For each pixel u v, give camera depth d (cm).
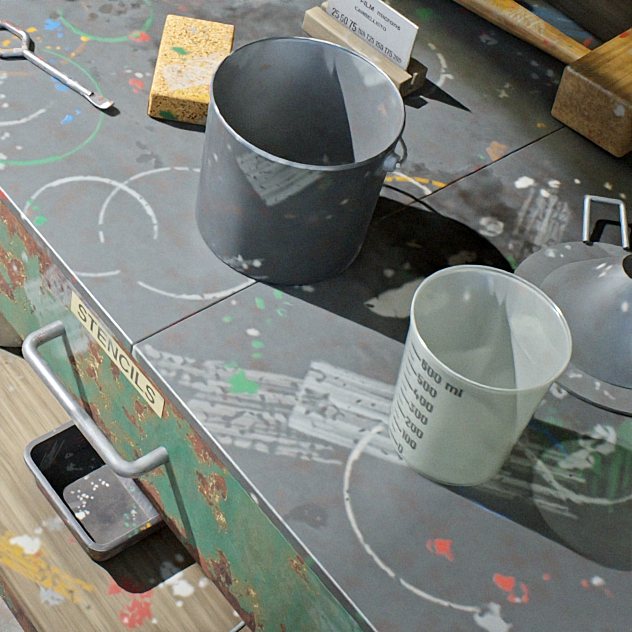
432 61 132.3
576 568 94.6
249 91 114.9
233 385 103.7
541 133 126.0
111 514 168.3
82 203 116.1
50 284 115.3
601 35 136.0
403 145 109.6
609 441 102.3
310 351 106.5
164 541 166.4
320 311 109.4
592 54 125.5
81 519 167.5
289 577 98.1
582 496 98.8
